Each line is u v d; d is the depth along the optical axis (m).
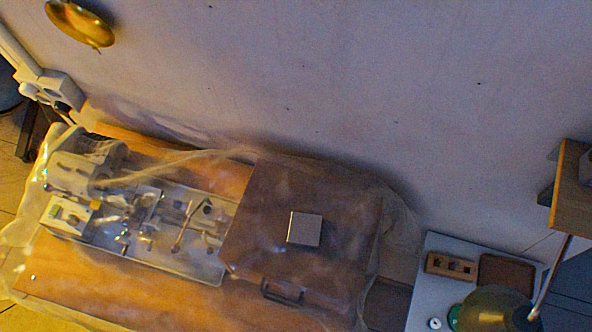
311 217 1.041
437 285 1.314
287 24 0.751
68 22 0.866
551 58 0.648
